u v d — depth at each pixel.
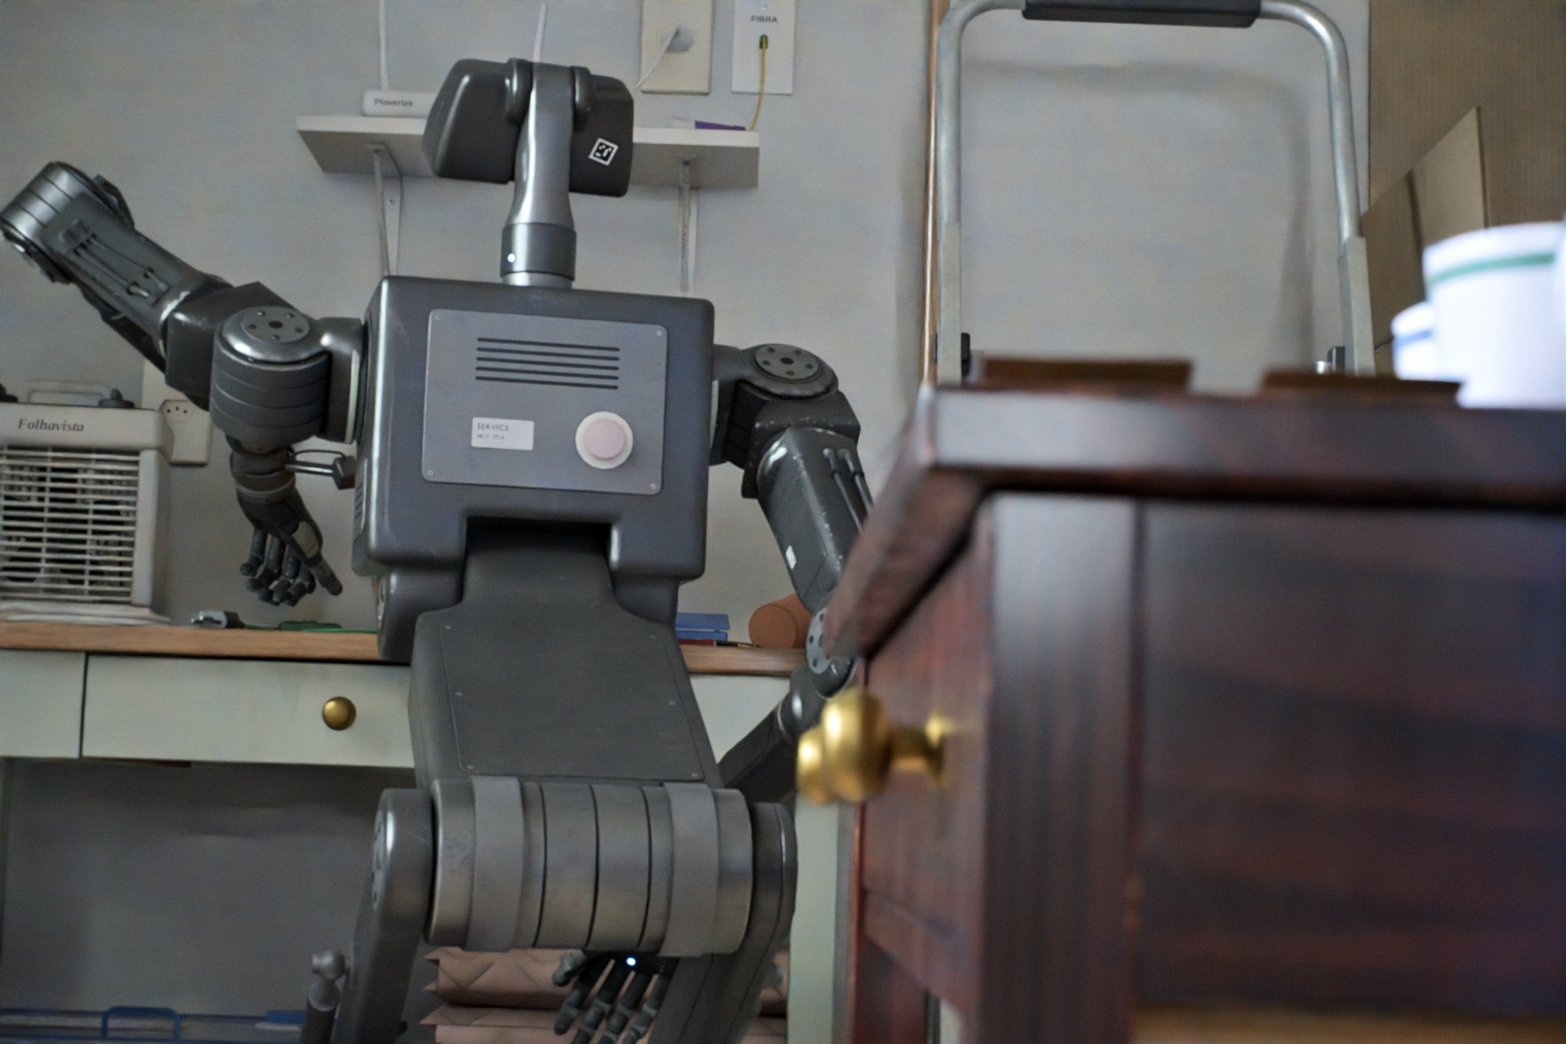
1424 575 0.629
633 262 3.189
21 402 2.888
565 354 2.300
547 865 1.897
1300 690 0.625
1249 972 0.618
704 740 2.063
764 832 1.951
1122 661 0.617
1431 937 0.620
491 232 3.190
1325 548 0.629
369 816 3.114
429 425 2.269
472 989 2.673
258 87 3.204
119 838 3.106
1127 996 0.610
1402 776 0.624
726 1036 2.089
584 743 2.028
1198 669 0.626
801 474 2.312
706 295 3.186
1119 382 0.633
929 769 0.784
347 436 2.345
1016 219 3.203
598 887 1.905
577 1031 2.496
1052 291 3.194
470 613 2.199
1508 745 0.625
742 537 3.156
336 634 2.571
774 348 2.436
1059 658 0.617
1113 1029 0.608
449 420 2.273
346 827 3.112
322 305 3.177
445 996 2.688
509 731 2.028
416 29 3.214
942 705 0.786
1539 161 3.204
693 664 2.574
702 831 1.928
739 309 3.185
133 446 2.893
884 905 1.088
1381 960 0.619
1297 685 0.626
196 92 3.202
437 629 2.166
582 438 2.295
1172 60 3.227
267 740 2.593
